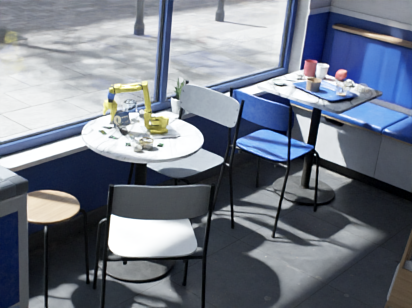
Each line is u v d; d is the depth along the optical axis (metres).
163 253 2.968
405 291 3.137
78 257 3.697
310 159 4.570
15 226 2.611
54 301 3.327
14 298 2.731
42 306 3.283
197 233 4.046
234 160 4.932
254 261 3.822
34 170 3.551
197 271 3.679
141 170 3.473
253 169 4.952
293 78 4.552
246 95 3.961
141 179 3.494
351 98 4.271
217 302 3.441
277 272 3.742
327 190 4.688
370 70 5.079
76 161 3.758
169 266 3.660
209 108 3.974
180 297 3.451
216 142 4.709
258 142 4.227
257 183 4.669
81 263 3.647
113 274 3.545
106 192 4.026
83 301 3.348
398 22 4.927
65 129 3.758
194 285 3.557
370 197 4.705
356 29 5.111
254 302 3.469
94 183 3.924
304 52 5.200
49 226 3.765
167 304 3.388
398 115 4.902
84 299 3.363
